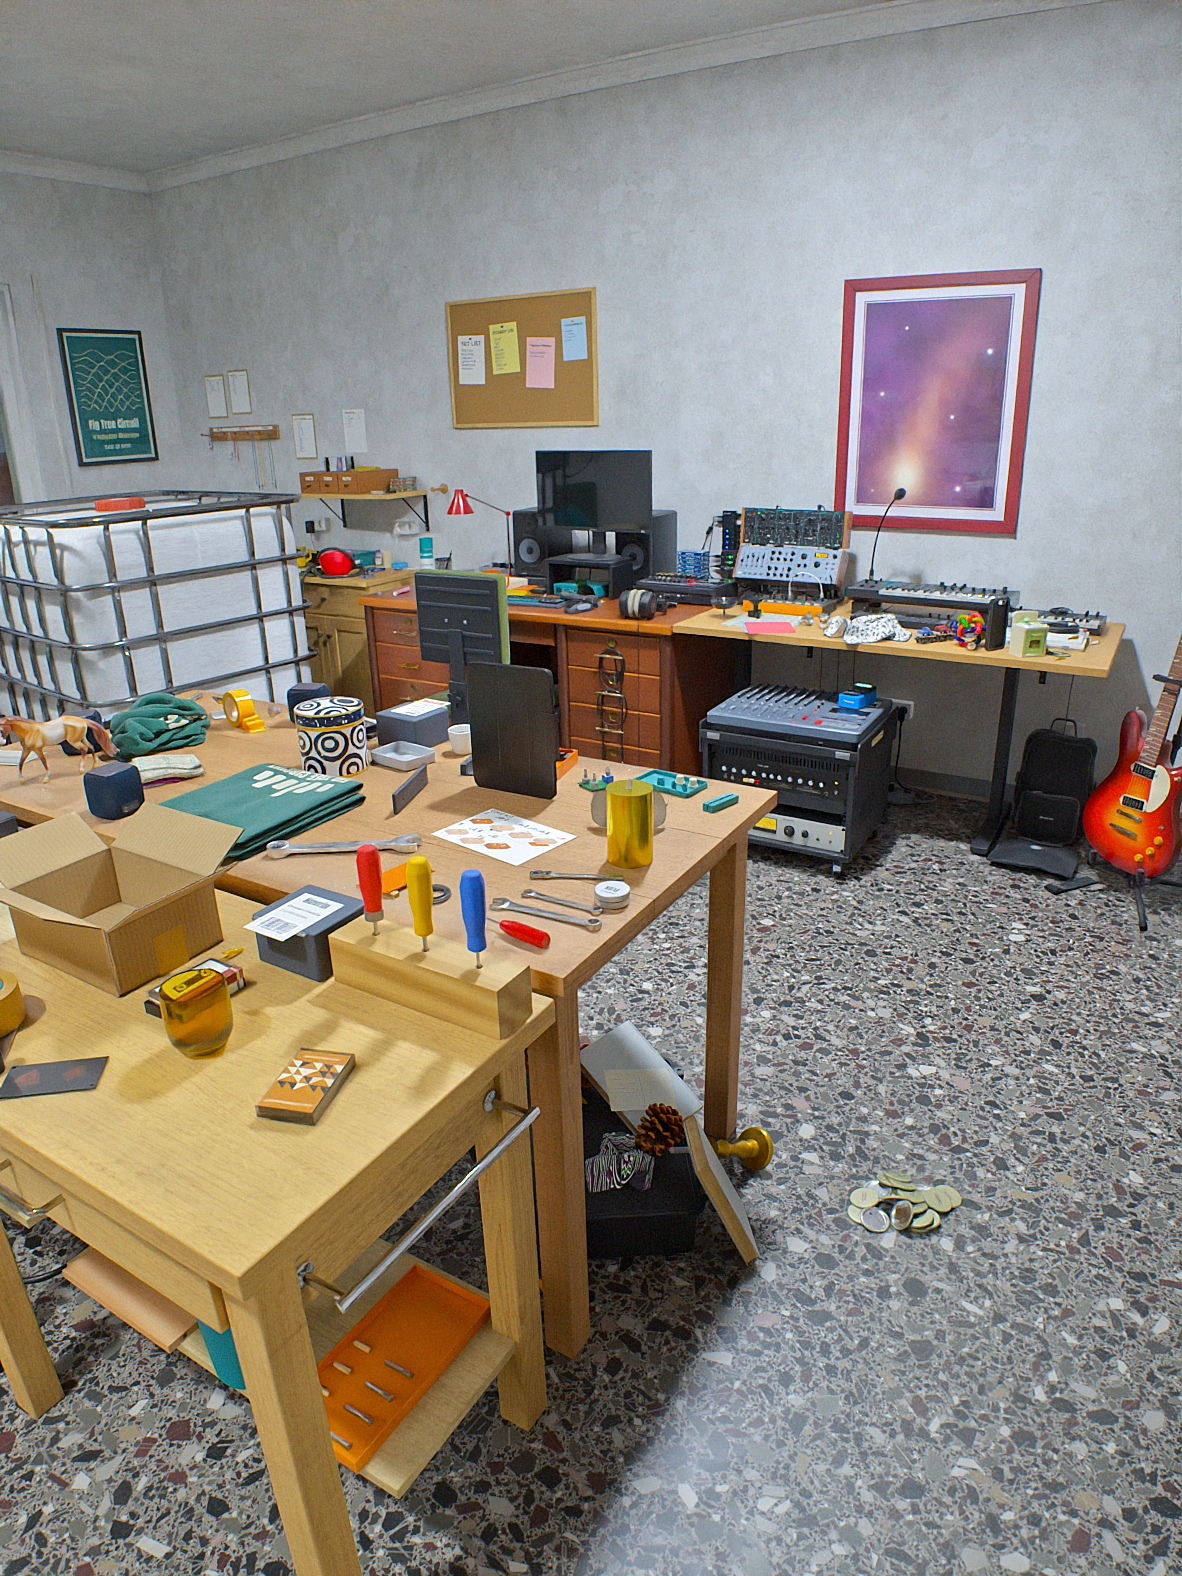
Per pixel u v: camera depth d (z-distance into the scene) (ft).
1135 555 11.100
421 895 4.000
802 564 12.297
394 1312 4.827
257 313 16.645
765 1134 6.608
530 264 13.792
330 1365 4.541
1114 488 10.994
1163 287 10.123
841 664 13.348
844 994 8.627
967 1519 4.392
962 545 12.056
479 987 3.866
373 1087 3.642
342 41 11.168
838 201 11.498
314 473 15.843
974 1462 4.653
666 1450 4.784
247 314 16.767
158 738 7.181
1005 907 10.035
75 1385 5.127
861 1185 6.471
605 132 12.637
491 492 15.360
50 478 16.508
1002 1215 6.170
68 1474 4.650
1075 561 11.451
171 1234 2.971
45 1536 4.354
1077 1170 6.511
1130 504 10.961
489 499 15.420
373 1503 4.546
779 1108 7.231
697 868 5.286
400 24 10.743
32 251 15.506
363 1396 4.387
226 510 12.168
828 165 11.420
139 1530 4.400
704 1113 6.940
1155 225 9.974
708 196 12.247
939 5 10.170
